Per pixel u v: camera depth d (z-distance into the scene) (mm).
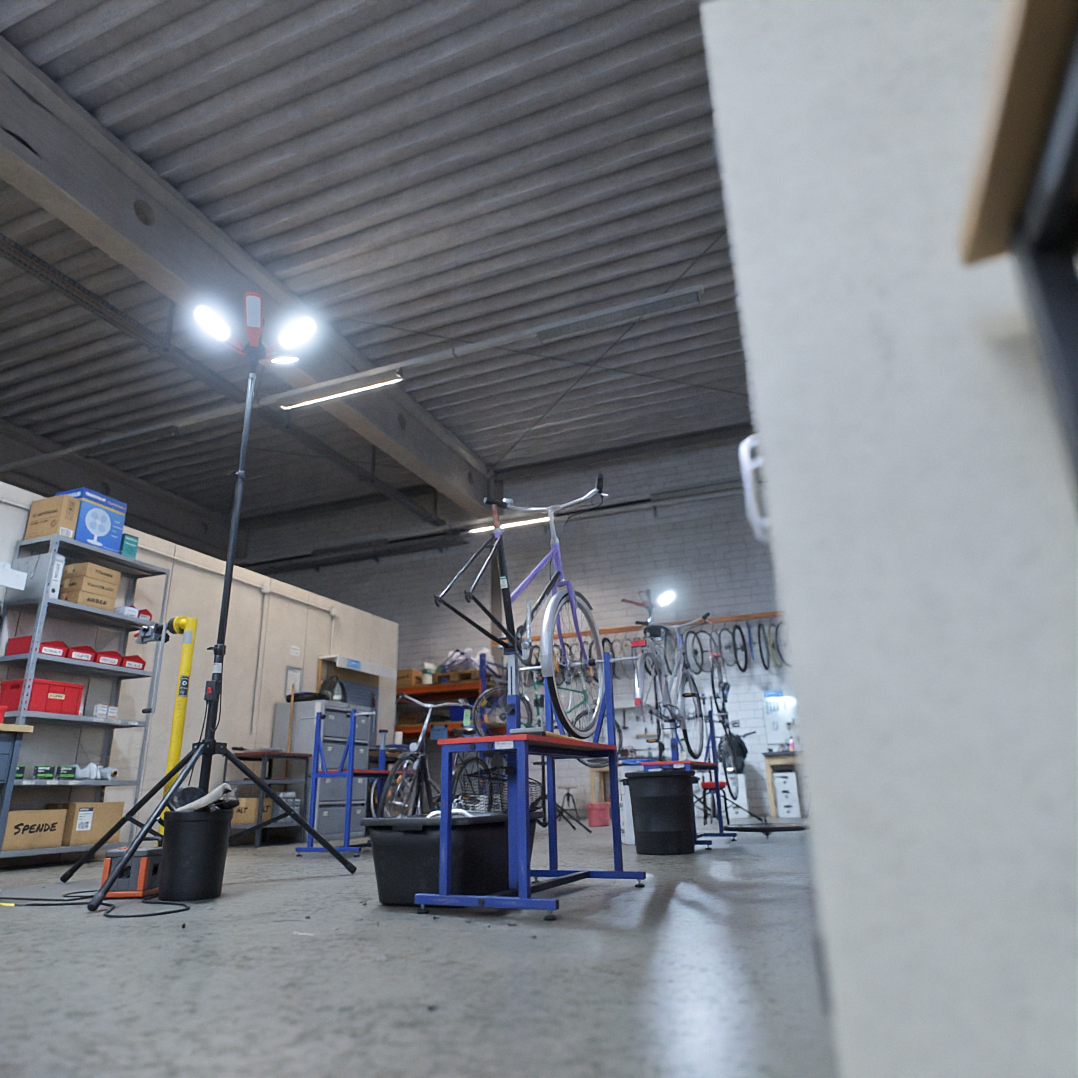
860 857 641
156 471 13312
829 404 765
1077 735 608
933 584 681
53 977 1760
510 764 2838
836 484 739
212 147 6800
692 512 12387
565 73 6231
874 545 710
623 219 7874
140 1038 1287
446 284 8633
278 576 15348
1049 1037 562
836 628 701
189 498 14572
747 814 10122
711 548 12090
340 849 5218
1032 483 674
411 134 6748
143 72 6187
